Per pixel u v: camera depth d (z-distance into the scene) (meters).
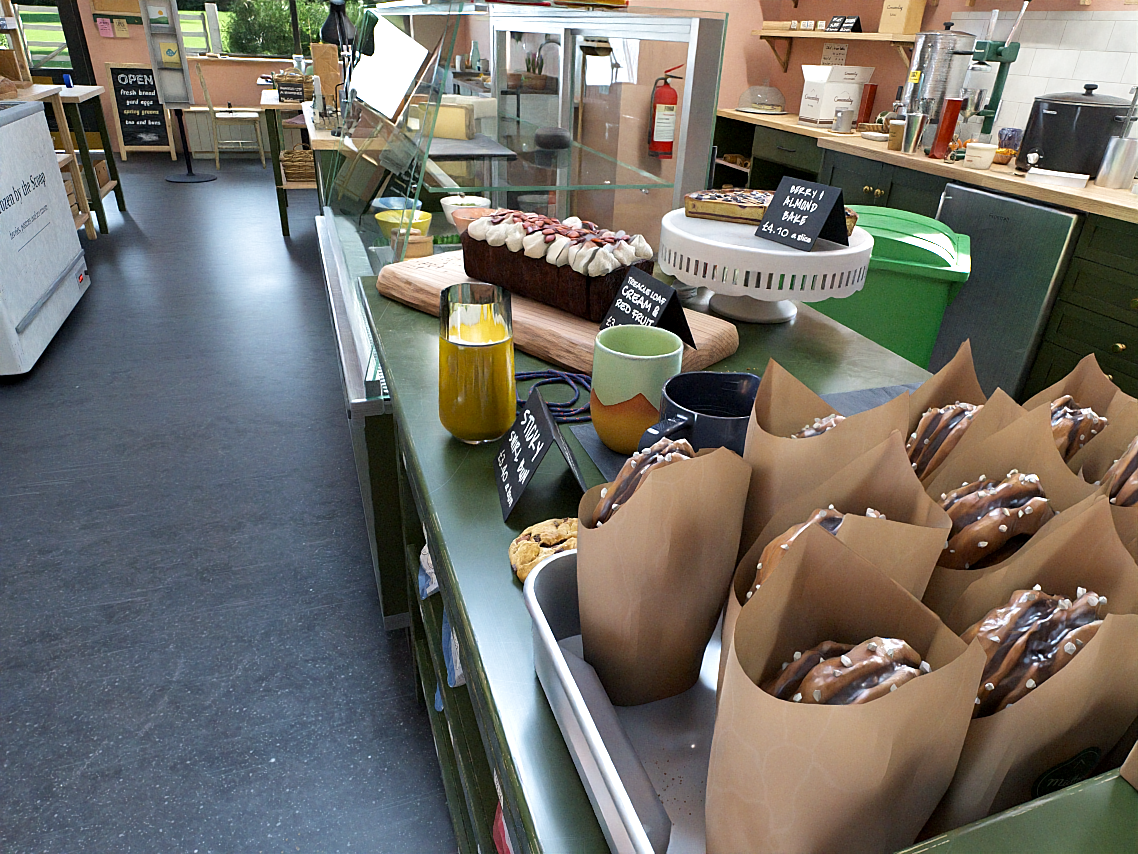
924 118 2.877
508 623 0.506
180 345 3.177
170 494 2.197
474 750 0.967
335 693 1.579
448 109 1.682
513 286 0.998
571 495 0.650
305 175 4.801
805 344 1.005
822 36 3.777
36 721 1.481
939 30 3.087
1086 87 2.553
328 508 2.173
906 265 1.976
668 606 0.406
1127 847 0.223
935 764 0.262
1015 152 2.810
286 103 4.496
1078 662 0.265
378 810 1.350
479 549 0.576
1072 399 0.505
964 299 2.726
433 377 0.853
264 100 4.590
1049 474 0.414
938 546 0.332
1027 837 0.225
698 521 0.385
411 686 1.606
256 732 1.484
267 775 1.401
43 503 2.127
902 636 0.302
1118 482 0.427
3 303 2.627
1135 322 2.205
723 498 0.384
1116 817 0.232
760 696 0.242
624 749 0.353
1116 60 2.688
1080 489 0.400
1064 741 0.291
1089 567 0.332
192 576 1.884
